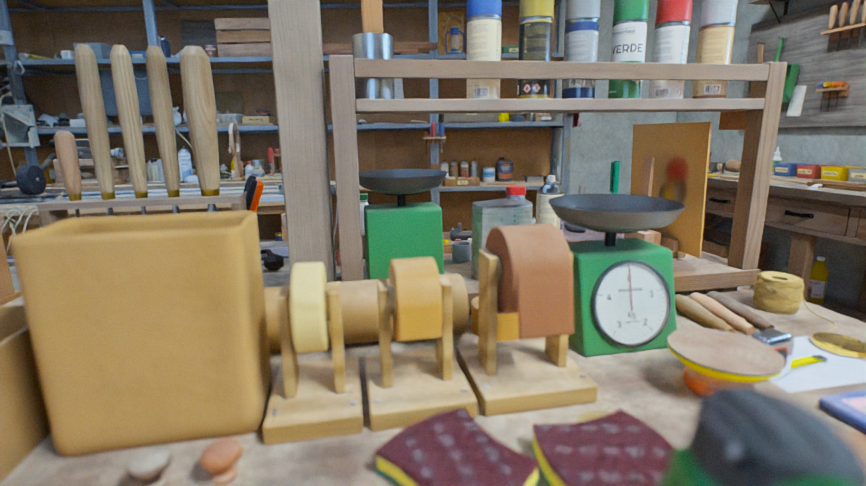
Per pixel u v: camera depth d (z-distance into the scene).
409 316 0.507
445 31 3.420
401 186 0.865
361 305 0.680
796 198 2.126
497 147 3.643
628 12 0.847
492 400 0.527
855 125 2.346
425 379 0.570
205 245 0.453
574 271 0.681
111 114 3.252
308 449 0.481
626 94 0.875
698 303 0.798
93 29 3.424
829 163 2.510
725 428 0.179
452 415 0.495
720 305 0.789
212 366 0.480
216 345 0.476
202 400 0.487
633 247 0.707
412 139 3.623
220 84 3.518
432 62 0.764
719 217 3.187
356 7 3.405
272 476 0.443
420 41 3.467
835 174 2.308
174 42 3.450
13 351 0.464
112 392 0.467
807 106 2.583
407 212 0.921
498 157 3.660
